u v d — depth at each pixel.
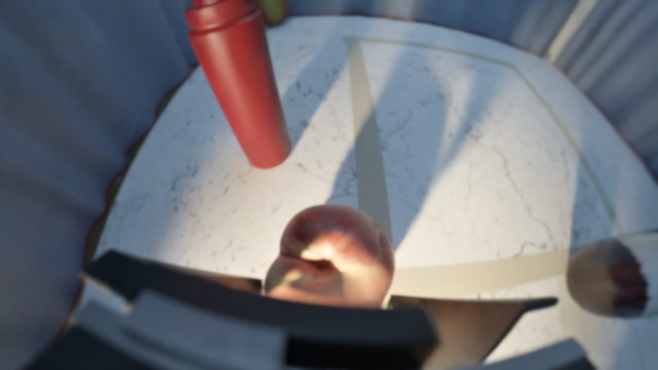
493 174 0.223
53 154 0.135
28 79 0.090
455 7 0.441
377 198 0.210
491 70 0.369
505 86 0.337
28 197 0.108
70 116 0.142
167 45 0.277
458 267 0.172
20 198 0.100
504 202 0.204
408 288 0.166
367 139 0.249
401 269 0.175
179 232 0.193
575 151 0.250
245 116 0.159
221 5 0.086
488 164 0.231
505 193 0.210
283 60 0.359
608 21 0.250
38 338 0.095
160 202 0.211
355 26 0.457
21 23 0.072
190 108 0.298
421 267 0.175
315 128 0.260
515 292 0.154
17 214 0.097
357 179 0.221
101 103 0.186
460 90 0.312
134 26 0.206
